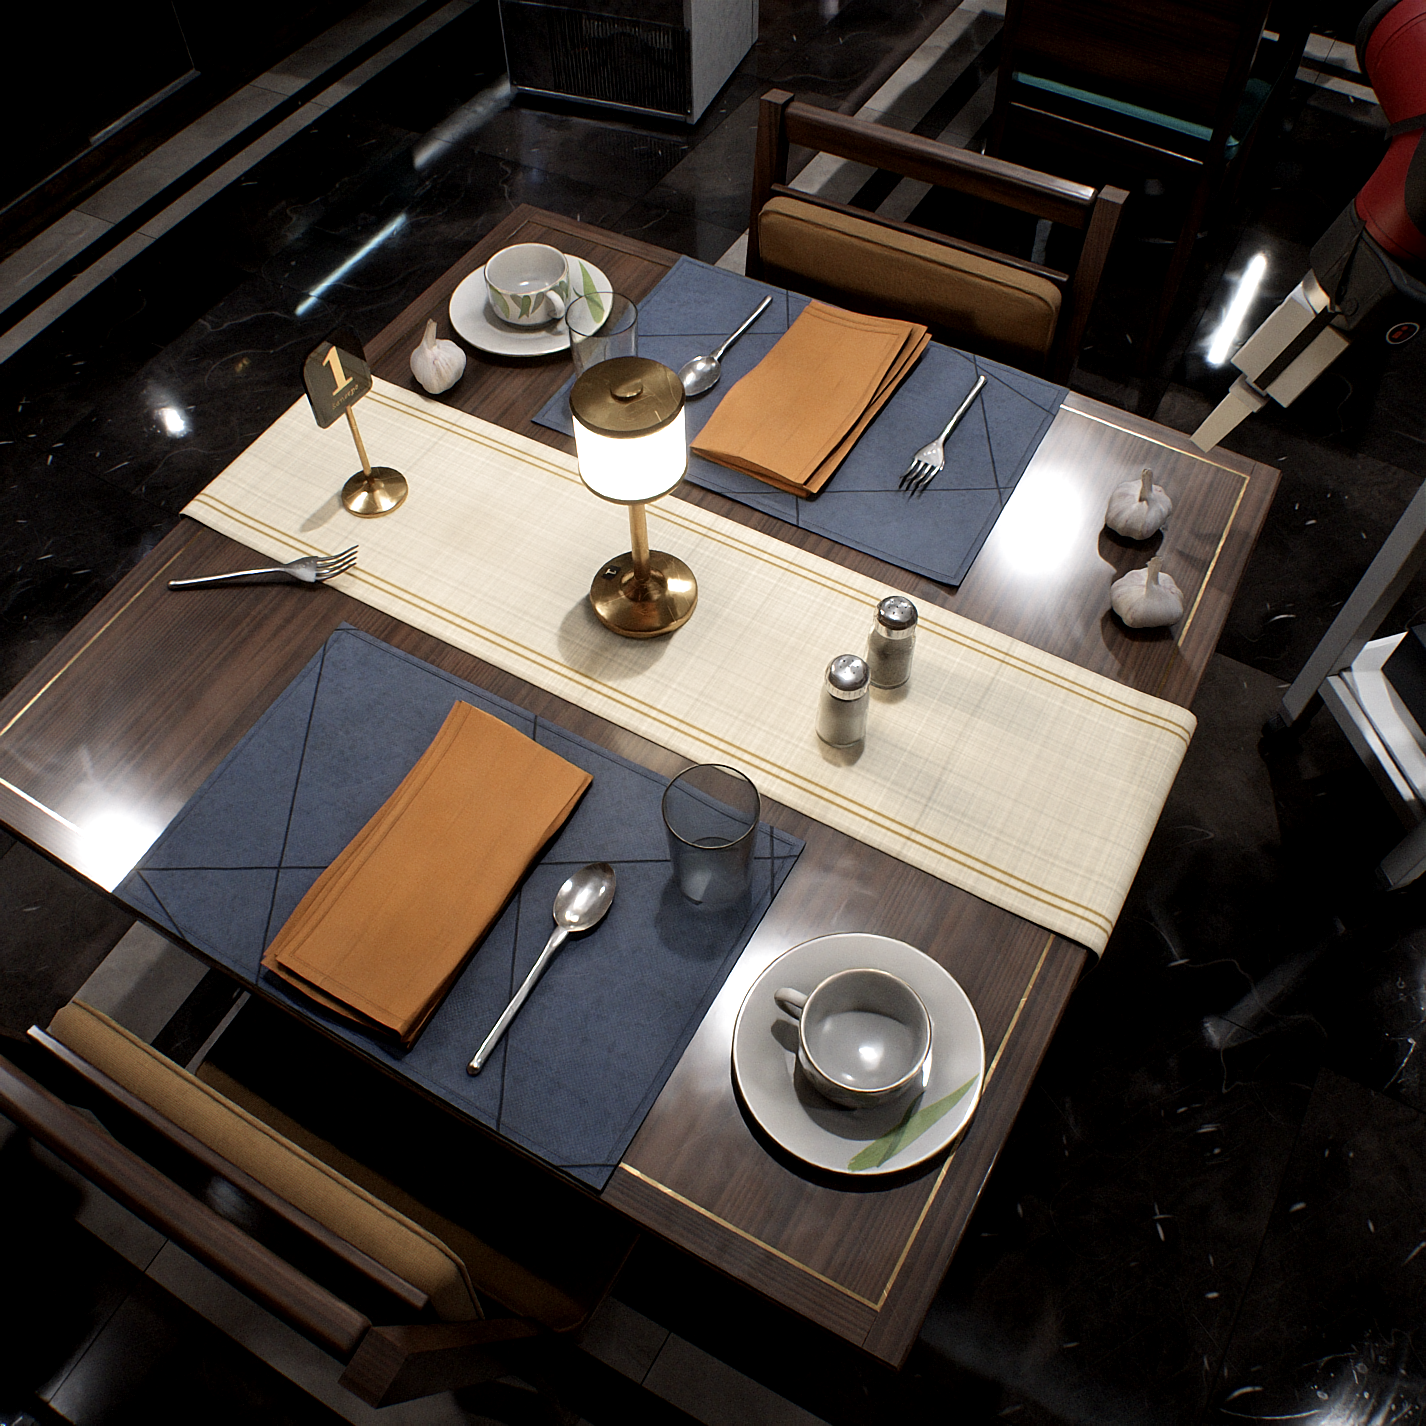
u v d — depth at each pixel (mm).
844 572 1097
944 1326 1424
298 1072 1124
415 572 1102
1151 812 960
